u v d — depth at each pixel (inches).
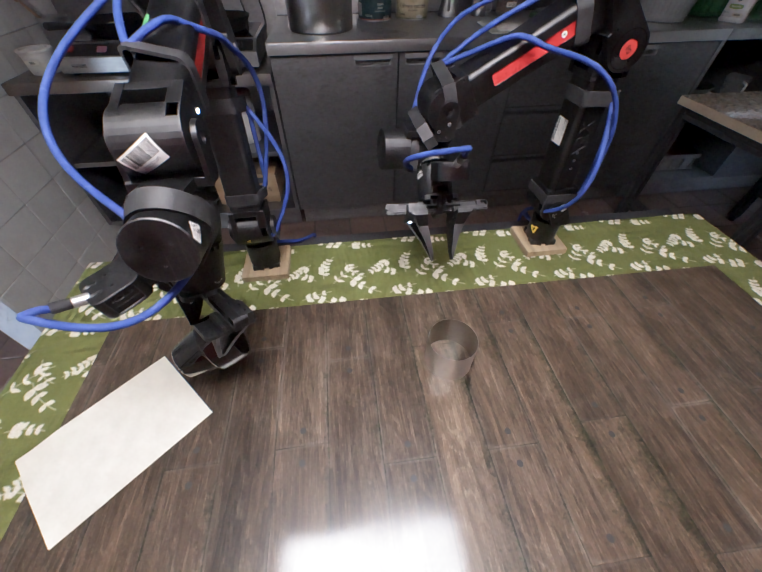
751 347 22.38
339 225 76.94
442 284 26.55
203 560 14.86
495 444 18.19
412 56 53.75
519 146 68.03
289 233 74.96
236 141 20.03
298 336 23.03
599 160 20.64
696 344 22.55
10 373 51.35
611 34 17.06
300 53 50.92
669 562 14.80
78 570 14.63
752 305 24.88
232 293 25.92
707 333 23.16
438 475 17.16
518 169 71.95
